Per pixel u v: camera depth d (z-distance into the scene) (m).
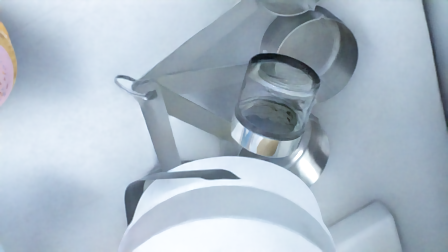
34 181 0.398
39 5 0.339
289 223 0.173
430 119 0.488
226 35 0.389
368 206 0.509
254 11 0.387
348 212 0.512
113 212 0.433
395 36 0.433
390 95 0.460
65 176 0.404
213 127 0.377
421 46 0.445
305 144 0.455
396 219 0.540
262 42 0.392
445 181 0.536
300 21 0.371
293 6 0.374
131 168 0.418
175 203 0.182
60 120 0.382
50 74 0.364
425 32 0.440
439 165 0.522
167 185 0.225
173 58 0.347
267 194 0.185
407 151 0.498
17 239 0.418
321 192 0.489
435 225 0.566
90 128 0.392
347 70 0.406
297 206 0.187
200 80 0.358
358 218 0.503
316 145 0.443
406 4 0.421
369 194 0.510
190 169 0.230
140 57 0.378
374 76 0.445
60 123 0.383
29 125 0.376
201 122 0.371
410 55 0.446
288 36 0.403
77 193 0.414
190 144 0.424
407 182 0.518
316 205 0.230
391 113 0.470
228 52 0.396
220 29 0.351
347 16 0.411
